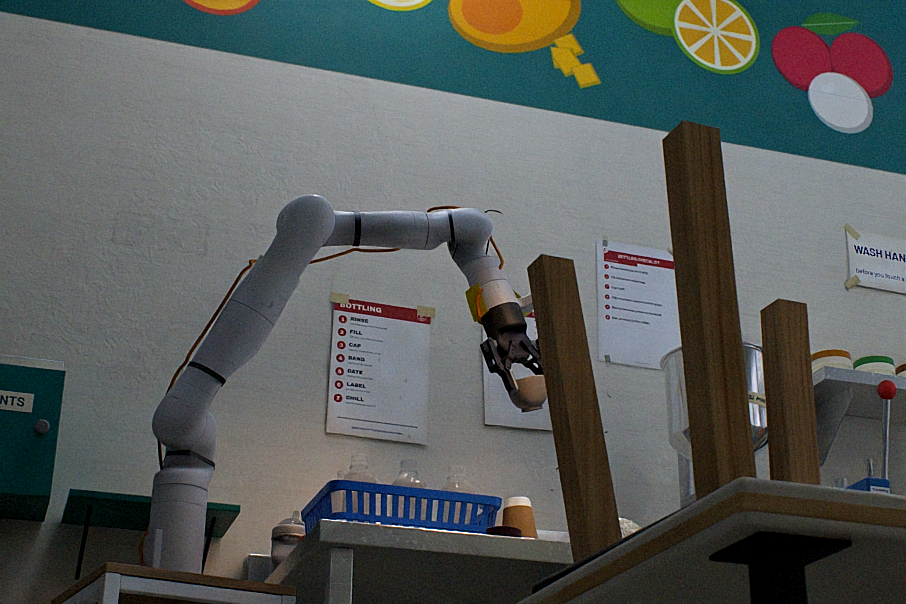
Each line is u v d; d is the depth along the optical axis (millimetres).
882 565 885
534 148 3378
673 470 3156
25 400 2621
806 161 3612
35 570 2670
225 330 2516
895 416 3344
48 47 3098
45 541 2695
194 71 3183
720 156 1052
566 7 3571
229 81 3200
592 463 1168
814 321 3427
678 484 3146
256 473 2869
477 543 2284
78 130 3043
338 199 3167
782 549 829
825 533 822
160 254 2990
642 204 3409
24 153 2986
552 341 1217
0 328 2827
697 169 1041
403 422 3001
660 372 3243
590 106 3474
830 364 3223
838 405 3212
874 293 3514
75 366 2843
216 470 2847
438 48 3405
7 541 2675
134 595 2349
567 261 1256
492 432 3060
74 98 3069
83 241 2950
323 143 3211
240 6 3284
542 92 3447
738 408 994
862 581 922
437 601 2568
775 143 3603
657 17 3647
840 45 3800
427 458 2992
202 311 2968
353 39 3342
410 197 3224
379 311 3085
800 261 3484
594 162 3414
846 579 918
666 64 3596
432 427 3023
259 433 2903
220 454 2862
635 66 3564
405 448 2986
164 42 3189
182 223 3032
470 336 3133
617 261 3322
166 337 2923
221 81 3194
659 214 3412
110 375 2857
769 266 3450
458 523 2410
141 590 2224
